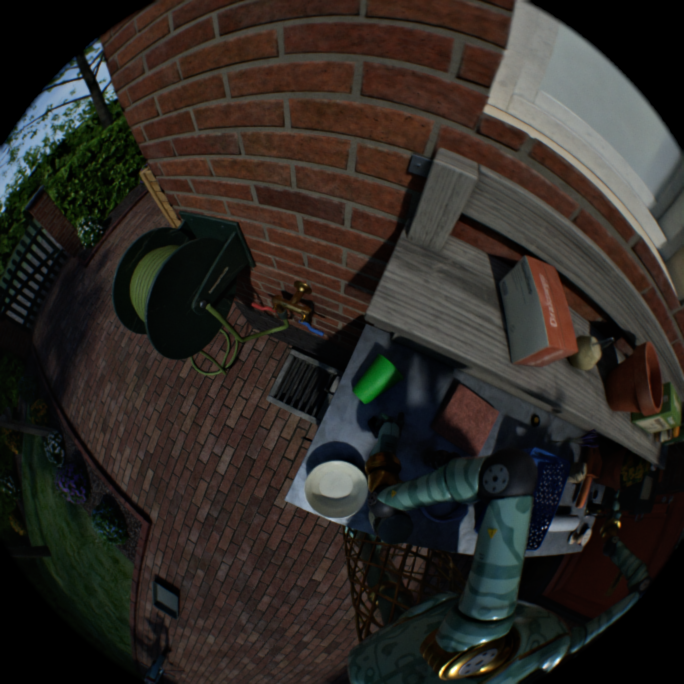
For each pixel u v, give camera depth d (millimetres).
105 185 1730
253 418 1369
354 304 719
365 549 693
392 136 240
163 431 1297
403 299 301
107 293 1644
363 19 81
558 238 221
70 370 1363
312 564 1068
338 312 817
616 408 234
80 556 654
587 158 152
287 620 868
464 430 532
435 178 226
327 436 551
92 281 1699
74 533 761
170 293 472
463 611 113
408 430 560
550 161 156
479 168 211
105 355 1442
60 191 1051
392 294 302
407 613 249
